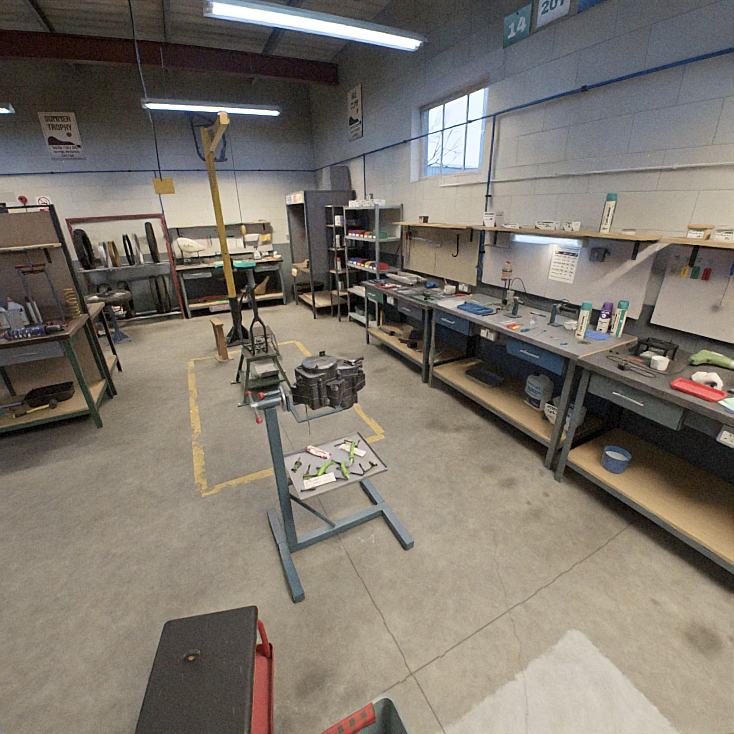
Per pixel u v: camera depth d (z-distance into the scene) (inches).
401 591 65.80
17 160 191.26
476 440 108.52
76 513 84.29
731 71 62.69
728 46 62.08
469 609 62.25
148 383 150.86
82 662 54.65
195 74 214.02
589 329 95.57
